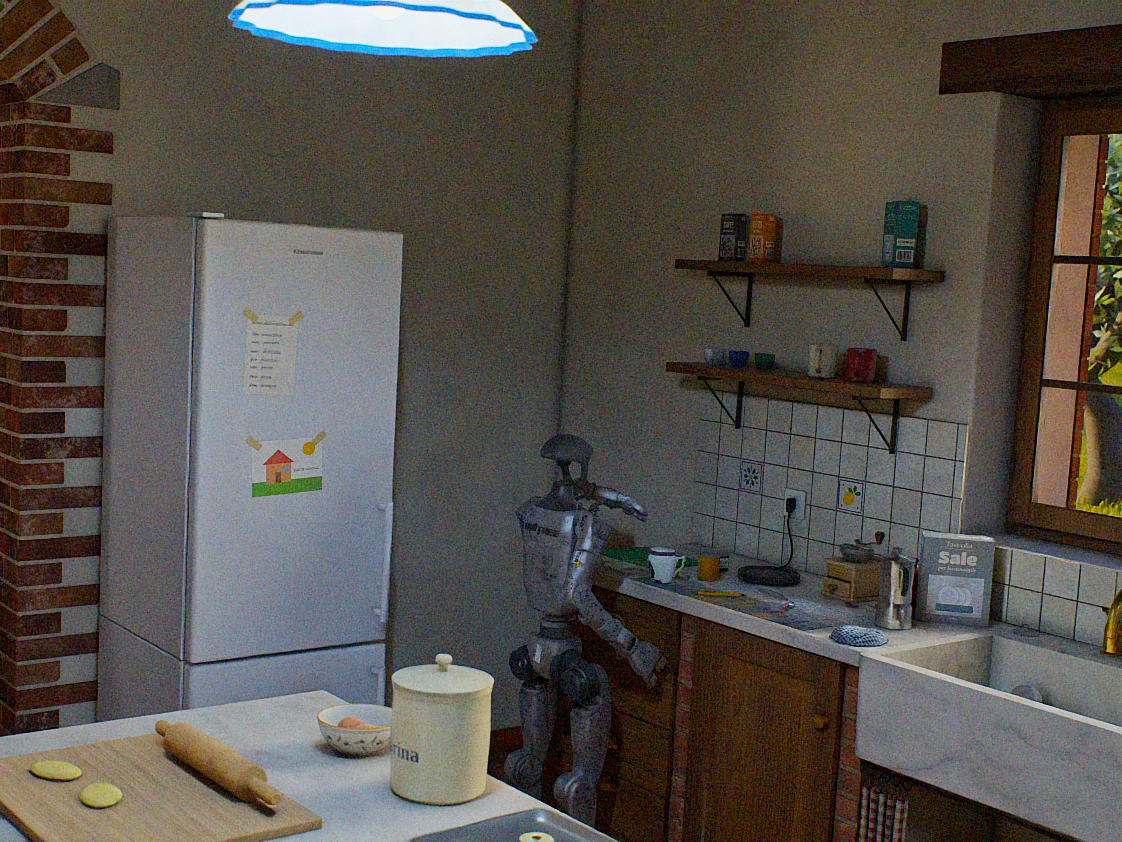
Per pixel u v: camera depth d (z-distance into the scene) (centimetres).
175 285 393.2
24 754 246.8
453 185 506.5
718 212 478.5
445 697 236.0
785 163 455.1
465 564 528.2
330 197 478.3
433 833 222.2
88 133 427.5
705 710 400.7
